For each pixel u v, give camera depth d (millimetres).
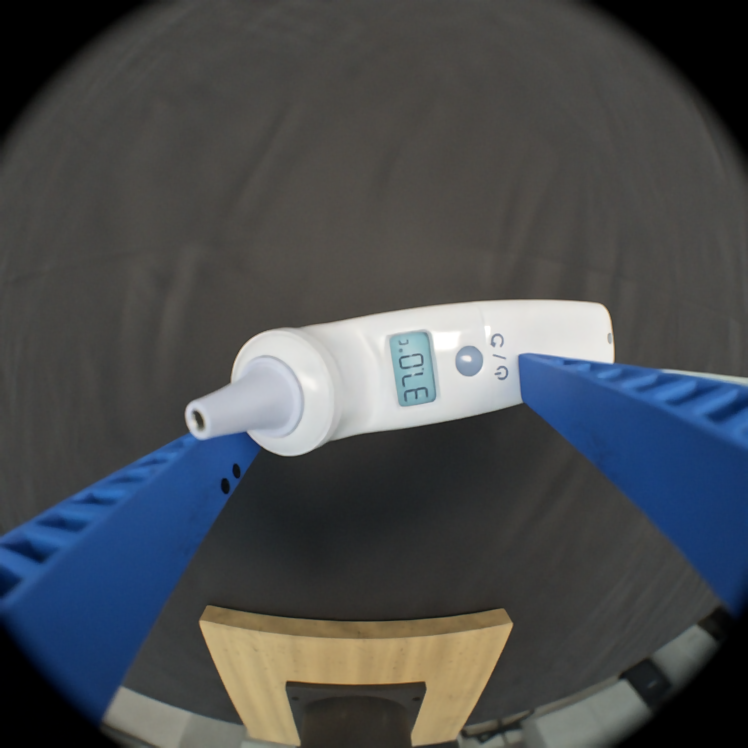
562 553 139
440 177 118
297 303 121
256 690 124
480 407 102
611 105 115
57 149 102
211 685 142
